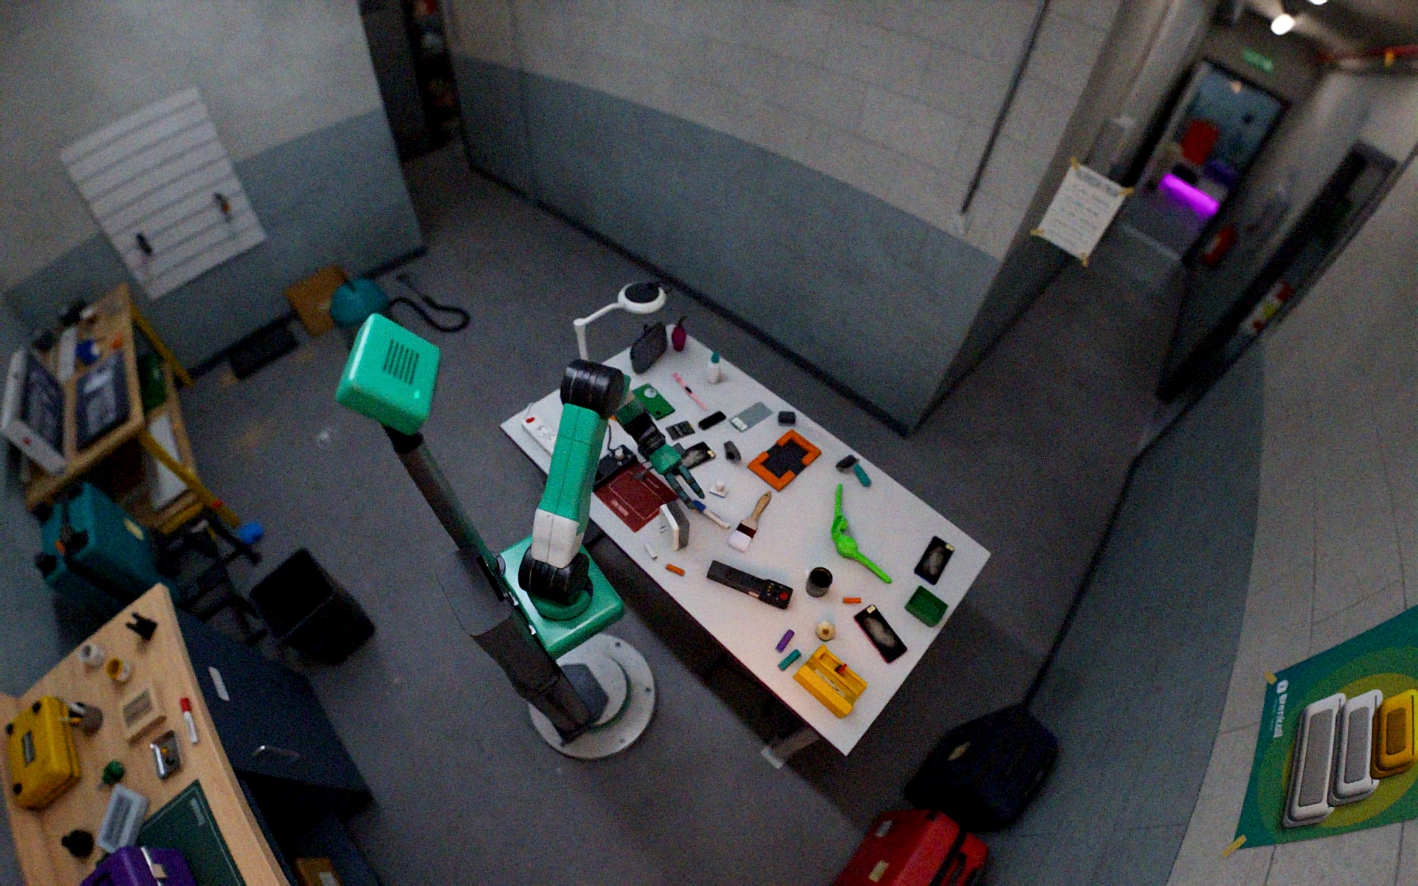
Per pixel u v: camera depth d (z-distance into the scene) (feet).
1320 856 1.471
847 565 4.584
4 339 4.813
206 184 7.021
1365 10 3.575
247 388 8.851
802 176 7.410
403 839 5.069
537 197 12.975
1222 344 8.944
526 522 7.640
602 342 10.029
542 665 3.759
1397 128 3.771
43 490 4.298
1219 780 2.486
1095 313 12.486
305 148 8.072
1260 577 3.418
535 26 8.973
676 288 11.223
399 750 5.648
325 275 9.943
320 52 7.078
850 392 9.446
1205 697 3.188
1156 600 5.006
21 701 2.741
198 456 7.832
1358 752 1.623
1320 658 2.273
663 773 5.825
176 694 3.121
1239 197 13.050
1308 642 2.468
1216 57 11.001
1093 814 3.450
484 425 8.648
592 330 10.223
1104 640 5.589
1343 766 1.664
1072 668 5.883
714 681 6.514
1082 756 4.251
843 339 8.854
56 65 3.937
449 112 15.697
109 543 3.950
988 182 5.590
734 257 9.491
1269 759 2.196
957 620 7.185
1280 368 5.067
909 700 6.491
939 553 4.681
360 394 1.939
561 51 8.995
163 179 6.365
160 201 6.539
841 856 5.369
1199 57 11.388
